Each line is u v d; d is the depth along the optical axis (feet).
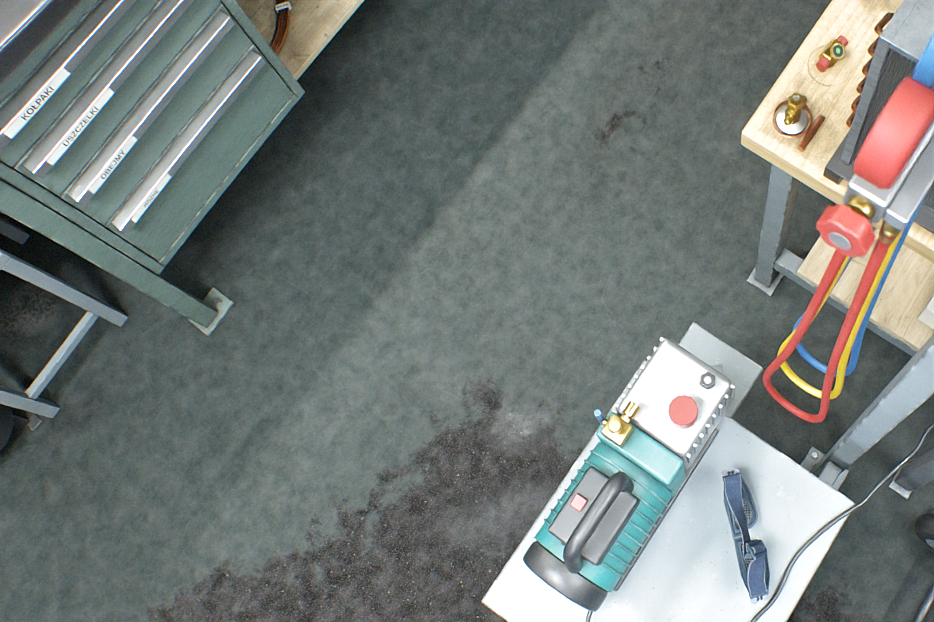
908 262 6.110
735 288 6.764
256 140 6.101
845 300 6.044
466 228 6.907
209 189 5.937
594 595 3.798
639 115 7.146
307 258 6.854
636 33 7.337
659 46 7.304
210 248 6.884
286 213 6.952
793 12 7.375
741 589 4.230
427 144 7.094
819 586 6.197
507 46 7.316
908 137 1.764
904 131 1.763
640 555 4.274
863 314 3.164
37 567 6.260
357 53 7.313
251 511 6.361
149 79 4.990
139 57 4.733
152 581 6.234
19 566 6.262
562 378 6.594
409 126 7.136
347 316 6.731
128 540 6.309
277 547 6.295
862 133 4.099
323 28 6.626
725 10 7.386
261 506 6.370
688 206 6.941
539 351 6.649
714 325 6.690
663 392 3.891
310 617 6.171
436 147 7.087
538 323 6.705
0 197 4.524
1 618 6.170
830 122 4.567
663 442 3.842
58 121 4.594
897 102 1.768
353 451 6.468
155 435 6.508
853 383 6.566
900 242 2.834
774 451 4.397
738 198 6.955
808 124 4.565
